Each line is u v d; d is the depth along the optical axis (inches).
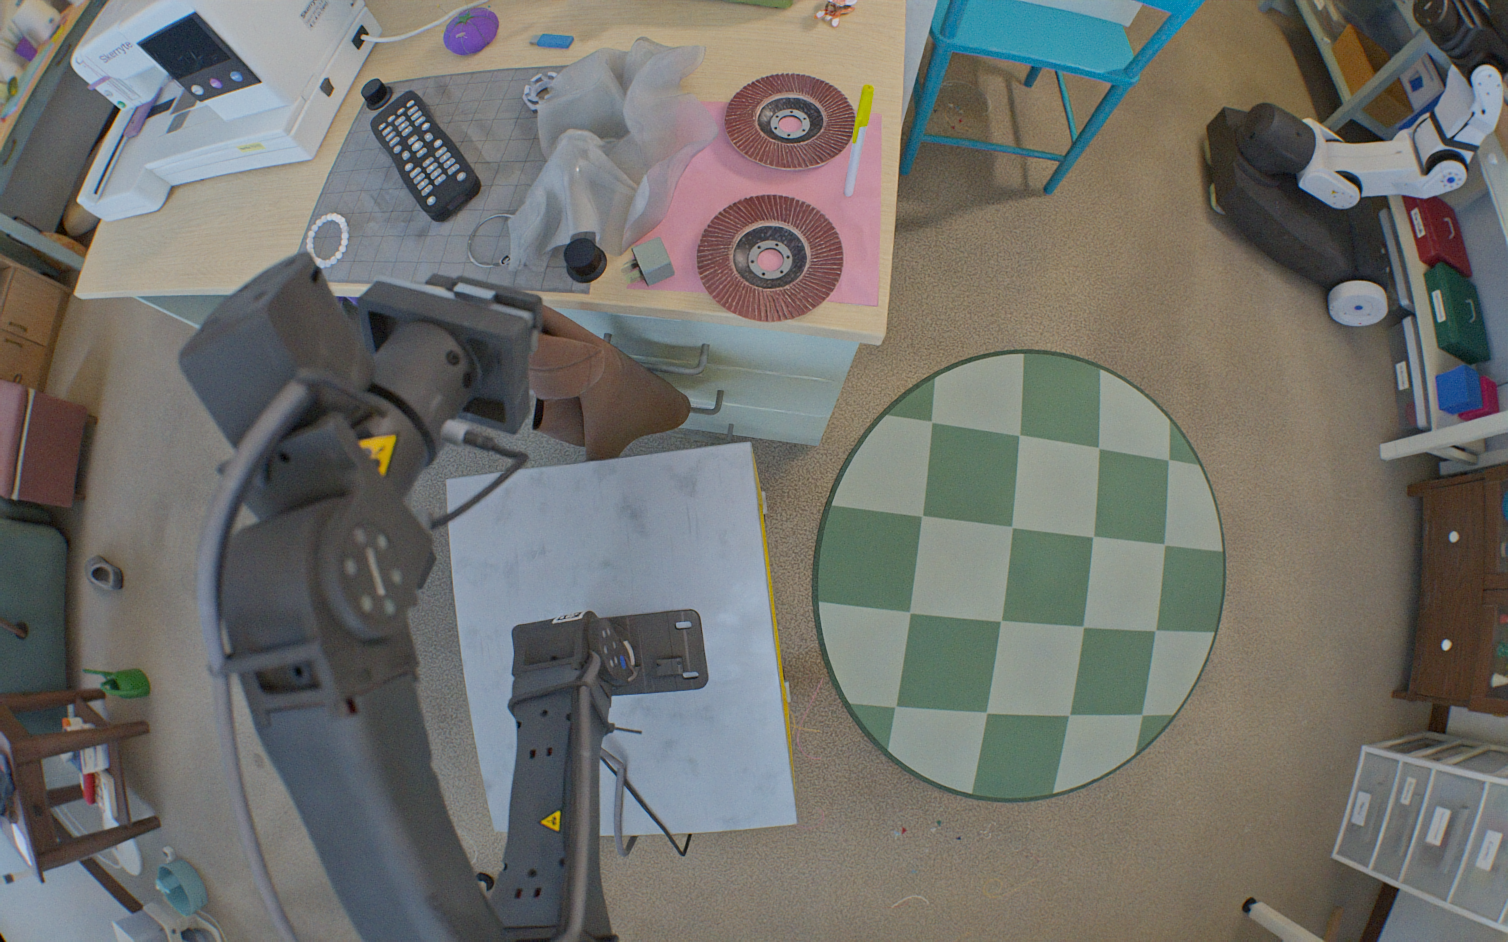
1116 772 44.75
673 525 22.87
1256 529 47.99
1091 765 44.77
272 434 6.20
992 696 45.98
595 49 22.22
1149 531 47.94
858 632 46.94
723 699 21.85
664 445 49.49
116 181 19.19
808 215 20.18
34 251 46.21
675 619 21.94
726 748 21.54
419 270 20.56
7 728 23.63
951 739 45.46
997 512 48.33
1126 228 52.76
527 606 22.39
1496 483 33.31
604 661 16.93
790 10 22.50
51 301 49.62
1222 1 60.14
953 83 55.39
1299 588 46.95
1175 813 43.80
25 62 30.75
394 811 6.56
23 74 28.79
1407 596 46.30
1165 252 52.41
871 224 20.65
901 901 43.25
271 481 7.44
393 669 7.69
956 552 47.86
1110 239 52.52
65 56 33.80
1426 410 44.67
